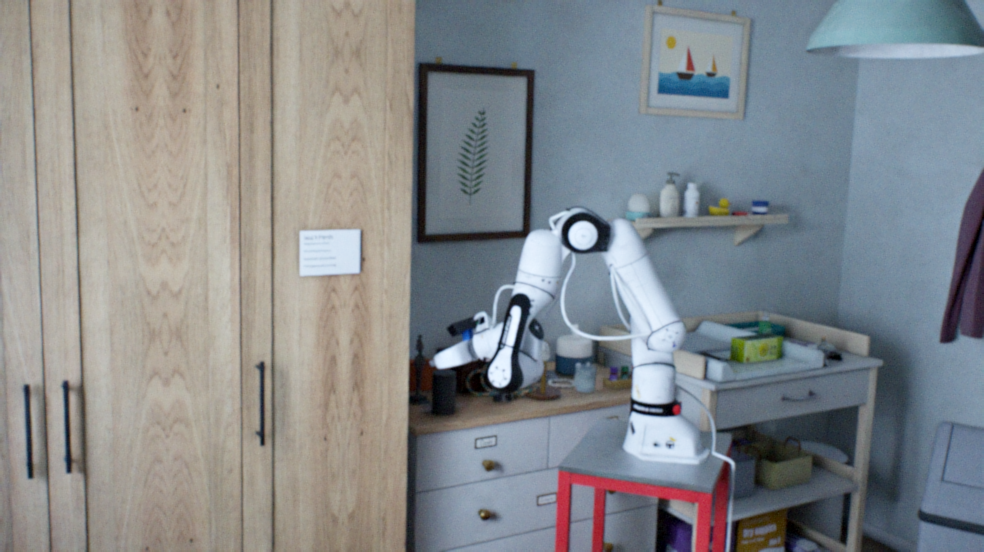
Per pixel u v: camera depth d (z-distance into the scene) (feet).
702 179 12.067
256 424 7.456
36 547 6.757
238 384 7.337
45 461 6.707
